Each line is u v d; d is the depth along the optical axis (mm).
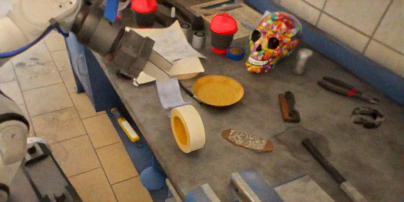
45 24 642
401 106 970
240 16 1342
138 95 982
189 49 1164
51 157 1702
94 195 1770
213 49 1156
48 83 2440
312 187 611
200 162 805
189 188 750
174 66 1047
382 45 1011
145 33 1199
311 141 866
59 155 1960
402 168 811
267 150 833
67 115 2206
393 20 965
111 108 1928
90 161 1934
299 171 795
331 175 789
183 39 1188
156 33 1206
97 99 1860
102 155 1968
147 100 967
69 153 1973
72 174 1865
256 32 1049
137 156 1674
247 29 1158
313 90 1017
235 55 1112
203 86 1013
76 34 698
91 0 709
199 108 948
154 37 1195
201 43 1157
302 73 1074
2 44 641
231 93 993
